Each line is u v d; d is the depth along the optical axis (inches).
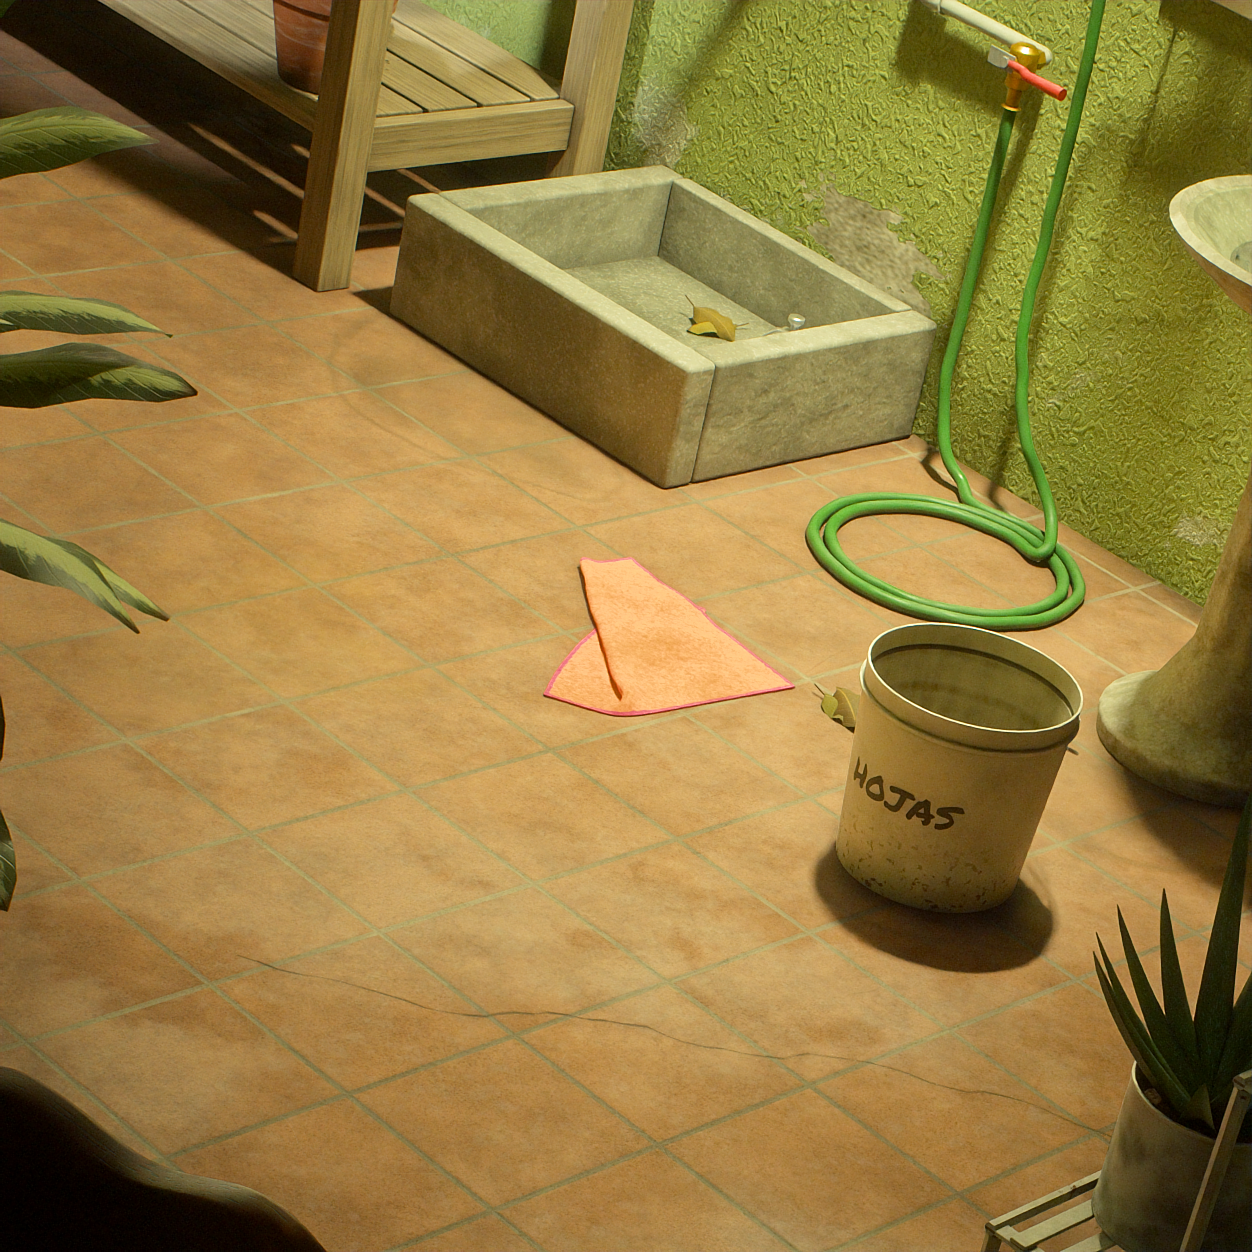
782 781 155.90
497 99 193.88
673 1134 131.46
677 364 174.99
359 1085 129.22
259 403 174.87
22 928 132.33
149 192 193.54
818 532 176.93
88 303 111.72
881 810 147.82
